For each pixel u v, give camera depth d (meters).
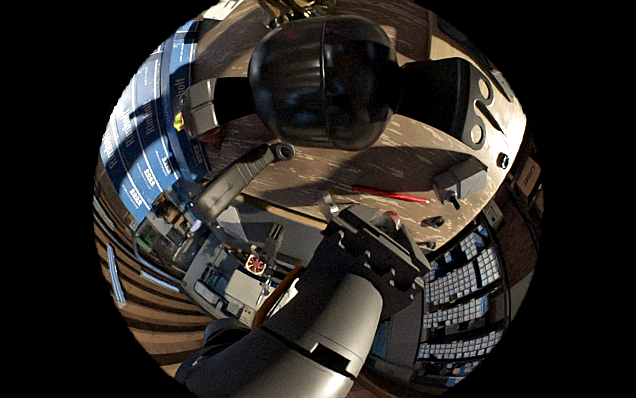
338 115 0.058
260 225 0.429
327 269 0.081
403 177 0.194
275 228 0.383
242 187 0.154
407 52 0.054
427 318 0.890
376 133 0.070
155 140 0.122
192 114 0.052
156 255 2.183
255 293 1.903
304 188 0.273
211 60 0.077
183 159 0.199
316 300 0.051
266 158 0.201
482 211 0.728
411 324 1.528
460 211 0.185
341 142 0.082
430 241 0.282
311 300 0.051
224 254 3.656
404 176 0.192
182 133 0.161
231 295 1.726
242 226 0.484
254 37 0.061
